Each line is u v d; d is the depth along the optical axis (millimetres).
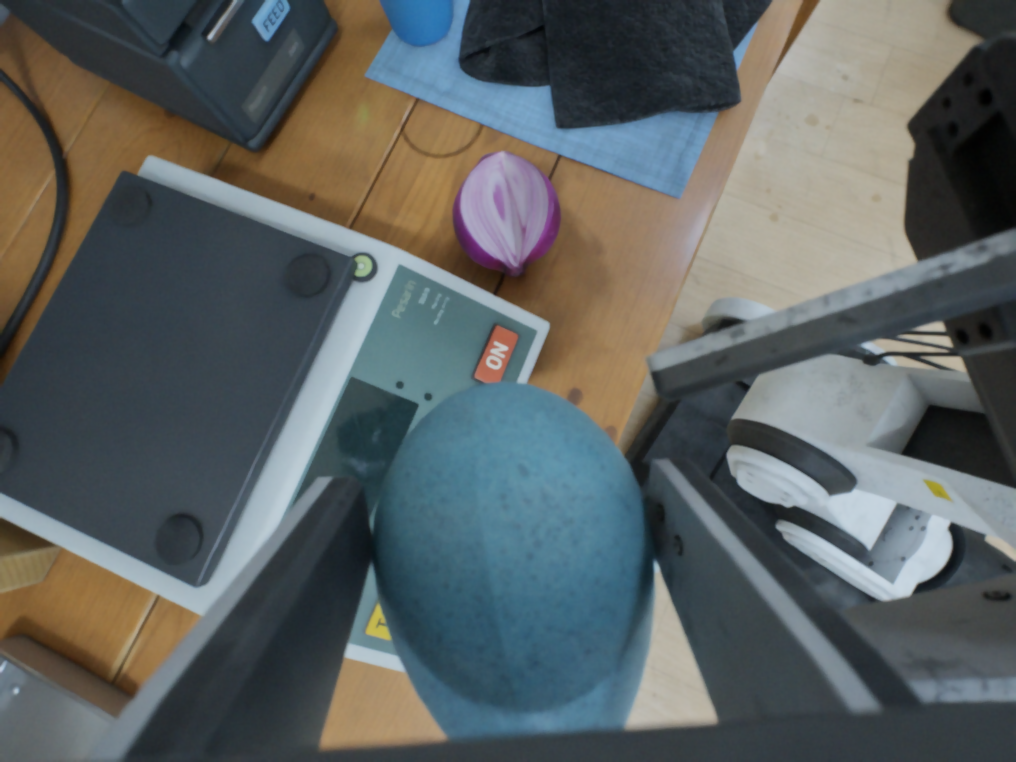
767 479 508
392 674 294
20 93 361
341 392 258
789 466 488
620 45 332
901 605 85
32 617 311
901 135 1173
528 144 346
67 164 364
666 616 1030
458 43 360
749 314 929
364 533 91
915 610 82
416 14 327
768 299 1127
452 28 362
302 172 352
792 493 500
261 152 356
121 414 245
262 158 355
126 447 242
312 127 357
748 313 930
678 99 327
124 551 234
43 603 312
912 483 412
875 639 77
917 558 707
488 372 277
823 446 461
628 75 335
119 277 257
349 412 259
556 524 73
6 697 300
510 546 72
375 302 264
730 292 1134
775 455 497
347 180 349
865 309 69
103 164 362
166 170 283
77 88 374
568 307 324
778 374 528
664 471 88
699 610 74
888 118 1182
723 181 333
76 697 281
